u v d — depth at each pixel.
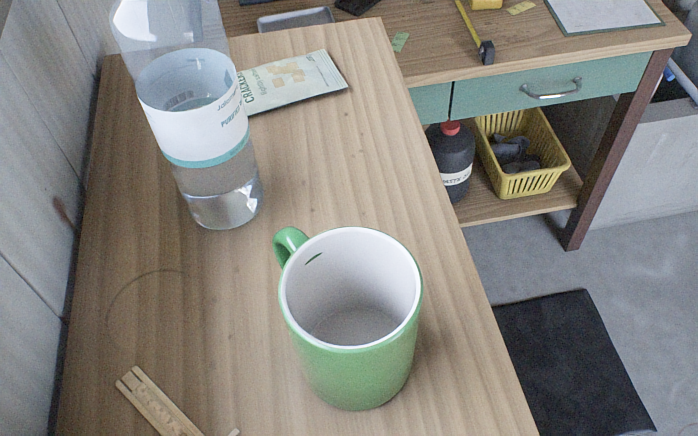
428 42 1.260
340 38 0.615
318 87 0.549
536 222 2.014
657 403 1.616
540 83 1.310
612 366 1.680
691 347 1.714
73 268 0.457
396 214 0.467
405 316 0.373
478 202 1.797
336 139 0.522
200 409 0.374
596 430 1.568
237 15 1.346
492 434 0.359
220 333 0.407
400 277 0.352
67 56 0.527
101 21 0.650
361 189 0.485
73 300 0.427
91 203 0.484
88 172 0.529
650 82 1.377
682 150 1.726
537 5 1.333
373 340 0.393
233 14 1.349
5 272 0.354
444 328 0.404
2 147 0.378
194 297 0.426
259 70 0.557
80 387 0.386
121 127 0.541
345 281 0.382
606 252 1.929
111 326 0.413
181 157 0.393
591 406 1.610
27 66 0.439
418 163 0.501
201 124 0.371
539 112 1.837
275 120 0.540
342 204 0.475
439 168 1.664
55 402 0.389
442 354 0.392
